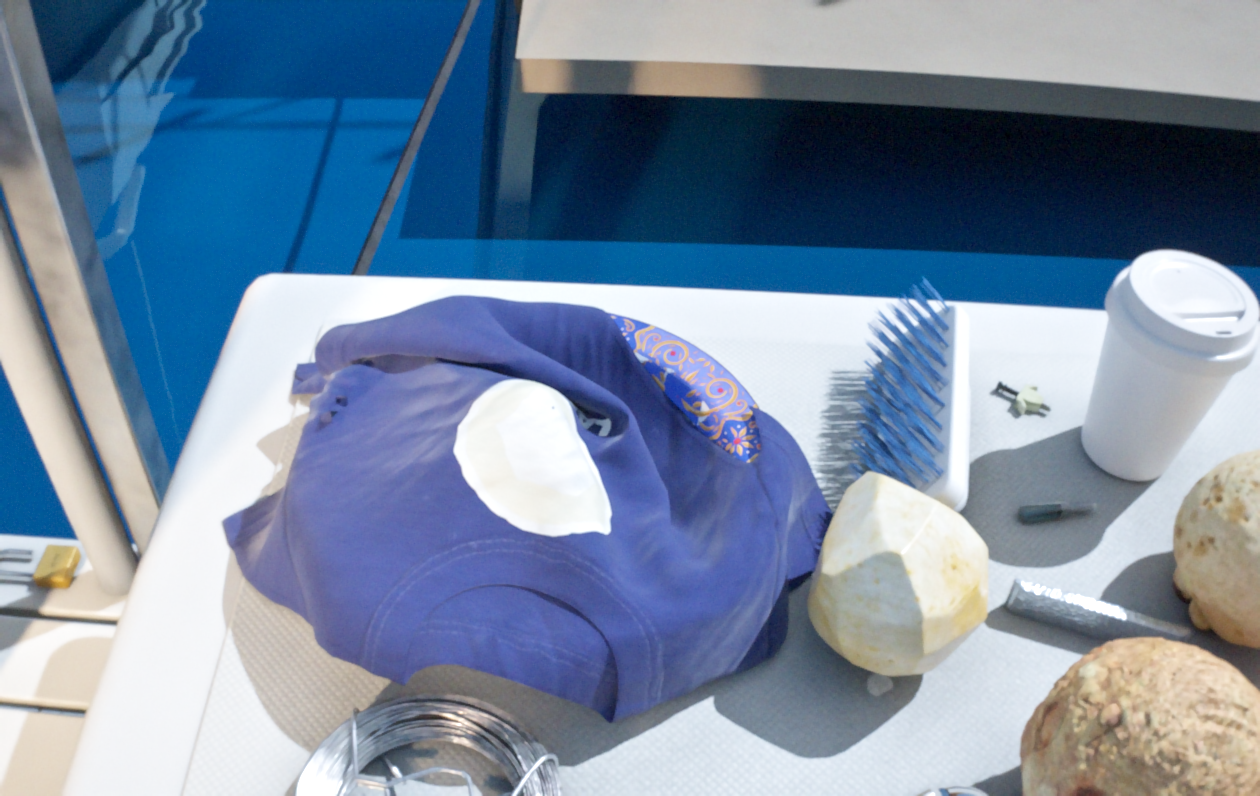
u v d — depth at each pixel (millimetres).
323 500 563
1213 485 582
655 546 566
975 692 575
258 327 757
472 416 574
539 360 623
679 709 562
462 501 548
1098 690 461
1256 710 435
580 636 517
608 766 538
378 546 542
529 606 532
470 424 569
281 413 700
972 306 809
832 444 698
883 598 527
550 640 516
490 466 555
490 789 526
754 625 561
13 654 903
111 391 819
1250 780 427
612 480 606
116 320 810
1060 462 696
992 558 639
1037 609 602
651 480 610
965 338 696
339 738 518
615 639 516
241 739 536
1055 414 727
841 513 567
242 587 601
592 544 537
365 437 594
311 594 542
